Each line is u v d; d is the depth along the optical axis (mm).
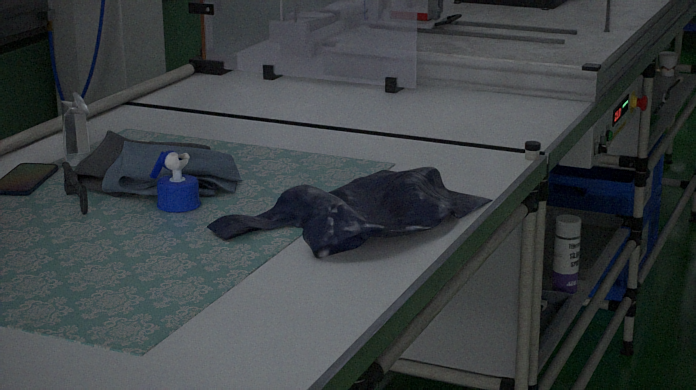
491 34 2983
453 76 2839
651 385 3471
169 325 1643
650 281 4168
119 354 1569
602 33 3033
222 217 1977
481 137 2471
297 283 1781
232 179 2182
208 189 2128
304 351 1574
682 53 7435
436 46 2907
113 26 5071
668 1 3435
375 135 2490
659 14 3315
